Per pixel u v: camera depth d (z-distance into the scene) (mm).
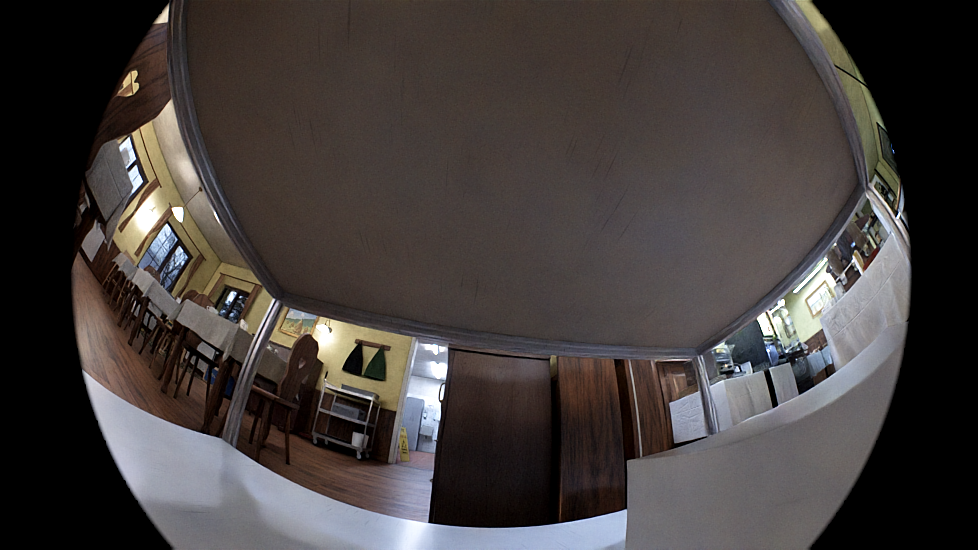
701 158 291
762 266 453
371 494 1068
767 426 97
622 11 159
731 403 1101
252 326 3277
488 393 964
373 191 405
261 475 304
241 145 294
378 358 3518
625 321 707
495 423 888
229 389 2289
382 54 225
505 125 309
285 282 679
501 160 353
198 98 172
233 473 219
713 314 663
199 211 2577
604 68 227
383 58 230
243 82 198
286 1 117
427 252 524
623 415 1120
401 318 778
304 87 242
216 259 3656
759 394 1138
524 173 368
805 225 303
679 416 1558
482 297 644
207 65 129
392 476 1826
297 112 273
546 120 298
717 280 522
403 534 314
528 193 396
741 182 298
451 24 200
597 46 206
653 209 389
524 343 811
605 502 636
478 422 881
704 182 323
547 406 959
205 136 248
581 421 856
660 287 564
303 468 1061
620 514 433
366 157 351
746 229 375
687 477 132
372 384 3309
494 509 661
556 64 235
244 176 353
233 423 401
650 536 127
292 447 1518
